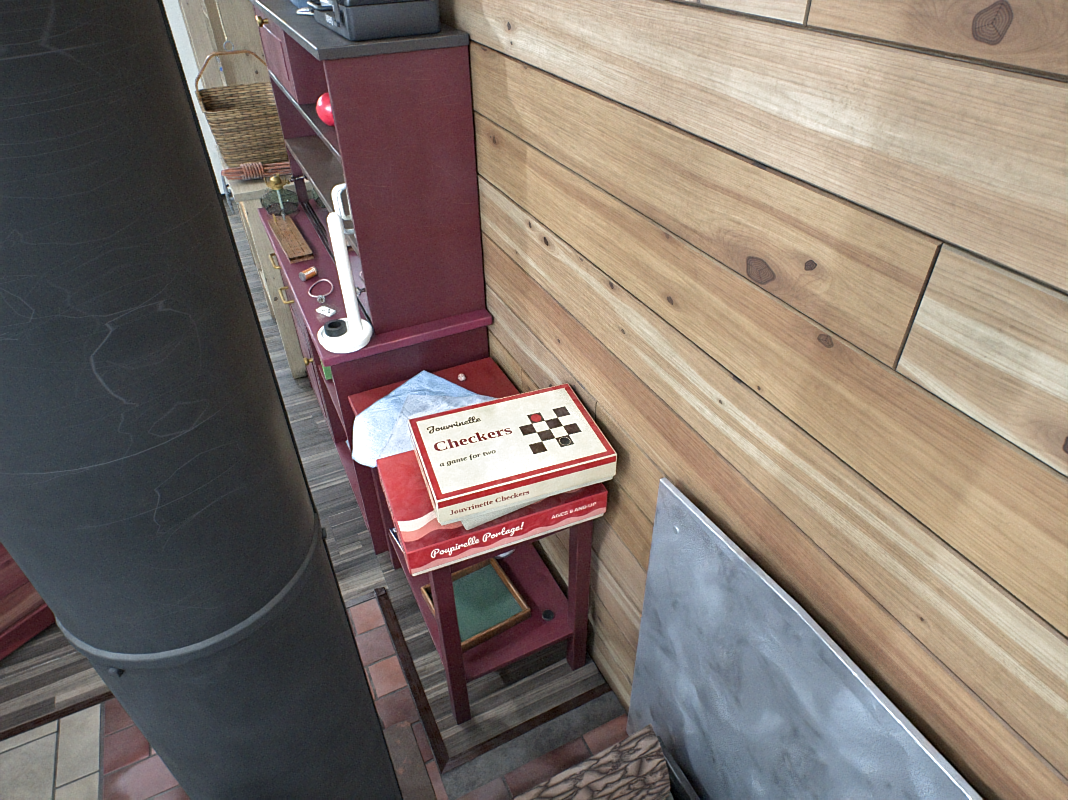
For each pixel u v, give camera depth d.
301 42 1.393
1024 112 0.507
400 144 1.447
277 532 0.384
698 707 1.204
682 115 0.859
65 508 0.300
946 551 0.681
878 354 0.689
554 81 1.129
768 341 0.834
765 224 0.782
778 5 0.680
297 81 1.732
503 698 1.721
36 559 0.324
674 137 0.887
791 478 0.865
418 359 1.768
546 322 1.446
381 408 1.645
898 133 0.602
